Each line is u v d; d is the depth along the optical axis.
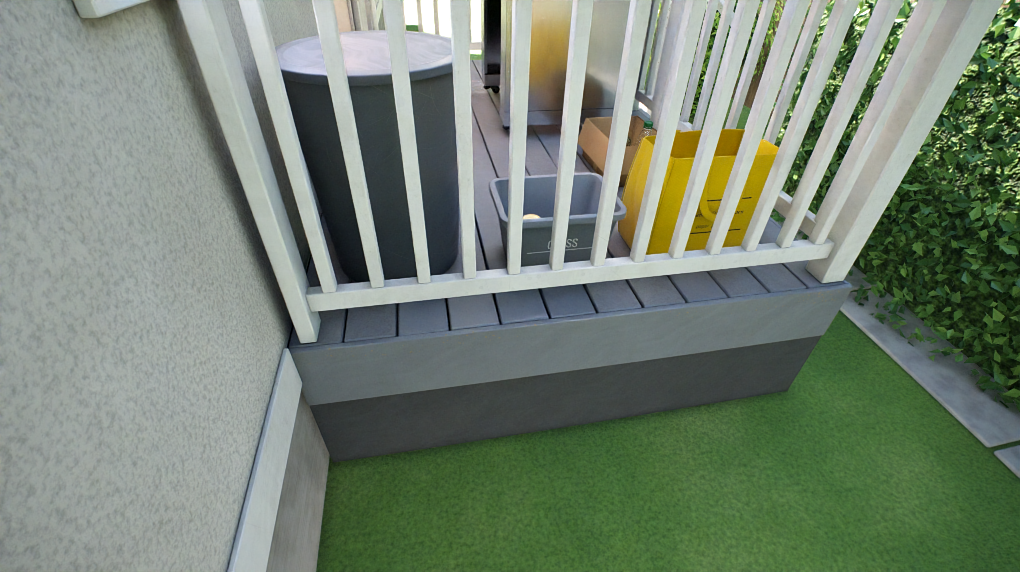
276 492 1.040
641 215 1.270
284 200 1.366
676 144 1.551
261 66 0.861
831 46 1.051
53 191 0.510
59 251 0.511
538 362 1.466
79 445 0.511
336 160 1.172
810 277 1.568
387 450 1.613
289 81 1.081
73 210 0.538
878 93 1.299
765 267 1.607
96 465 0.533
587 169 2.199
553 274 1.318
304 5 1.850
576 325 1.393
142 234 0.669
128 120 0.659
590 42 2.244
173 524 0.669
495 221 1.804
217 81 0.838
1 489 0.412
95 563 0.513
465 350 1.368
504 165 2.211
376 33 1.375
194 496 0.733
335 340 1.283
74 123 0.551
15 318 0.447
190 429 0.744
